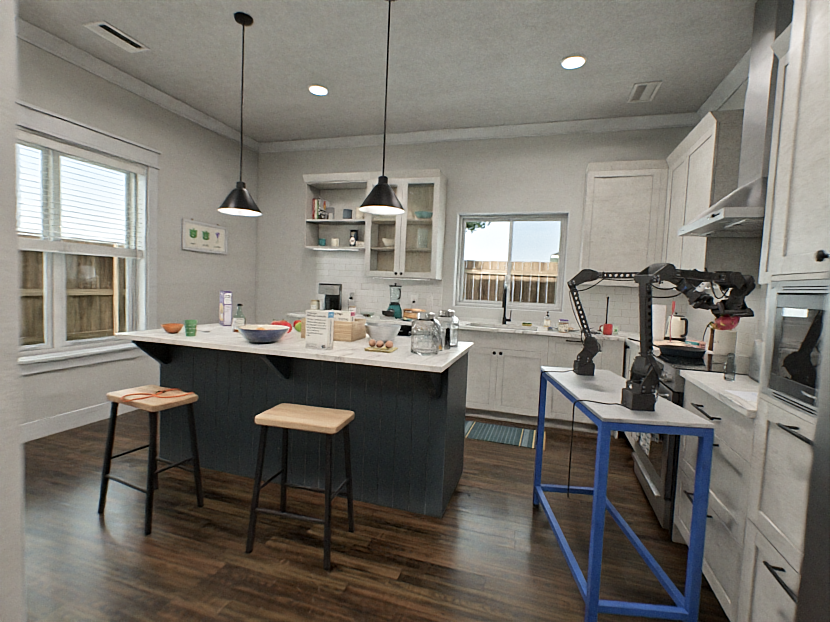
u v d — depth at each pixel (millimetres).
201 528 2150
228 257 5024
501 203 4541
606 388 1974
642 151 4115
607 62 3133
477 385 4098
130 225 3980
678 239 3365
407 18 2716
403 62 3256
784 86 1950
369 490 2462
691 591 1527
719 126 2725
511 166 4493
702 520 1510
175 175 4249
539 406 2335
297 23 2818
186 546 2002
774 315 1367
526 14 2626
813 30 1267
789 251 1321
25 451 2965
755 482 1423
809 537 802
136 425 3564
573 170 4310
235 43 3092
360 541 2099
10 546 699
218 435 2776
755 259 2697
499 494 2639
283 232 5372
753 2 2434
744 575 1458
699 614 1712
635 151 4133
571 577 1901
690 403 2074
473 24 2748
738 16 2560
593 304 4302
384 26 2810
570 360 3831
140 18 2837
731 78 3227
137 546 1987
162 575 1803
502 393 4029
